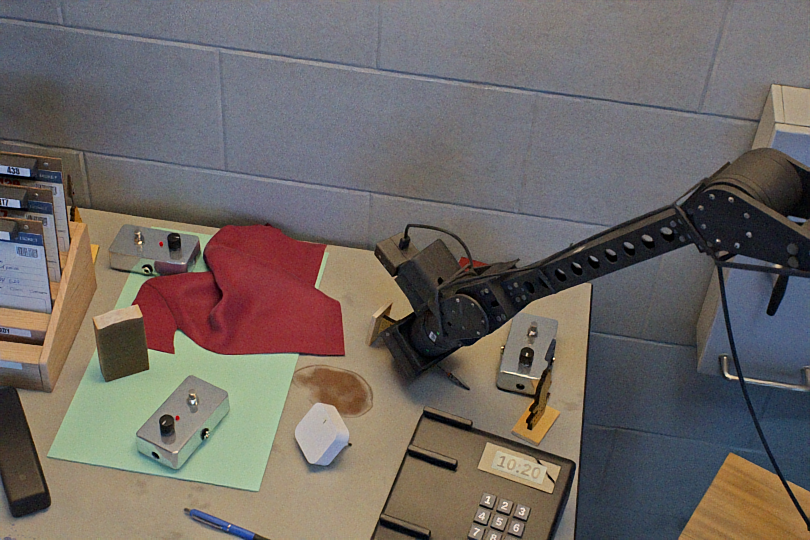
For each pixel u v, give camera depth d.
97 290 1.709
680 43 1.502
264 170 1.739
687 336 1.826
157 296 1.688
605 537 2.183
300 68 1.613
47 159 1.541
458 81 1.591
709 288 1.740
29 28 1.638
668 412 1.942
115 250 1.716
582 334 1.699
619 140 1.612
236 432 1.543
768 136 1.487
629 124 1.593
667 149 1.610
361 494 1.491
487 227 1.746
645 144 1.610
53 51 1.657
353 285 1.743
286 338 1.656
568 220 1.716
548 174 1.667
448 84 1.594
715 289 1.691
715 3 1.460
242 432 1.544
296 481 1.499
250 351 1.637
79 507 1.456
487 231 1.751
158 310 1.679
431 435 1.474
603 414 1.969
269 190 1.762
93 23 1.617
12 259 1.541
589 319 1.721
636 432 1.986
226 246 1.764
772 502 1.476
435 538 1.410
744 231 1.087
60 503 1.459
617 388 1.924
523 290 1.373
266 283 1.702
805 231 1.050
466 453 1.461
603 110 1.585
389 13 1.537
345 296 1.726
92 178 1.799
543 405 1.566
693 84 1.538
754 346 1.689
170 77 1.656
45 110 1.727
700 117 1.570
